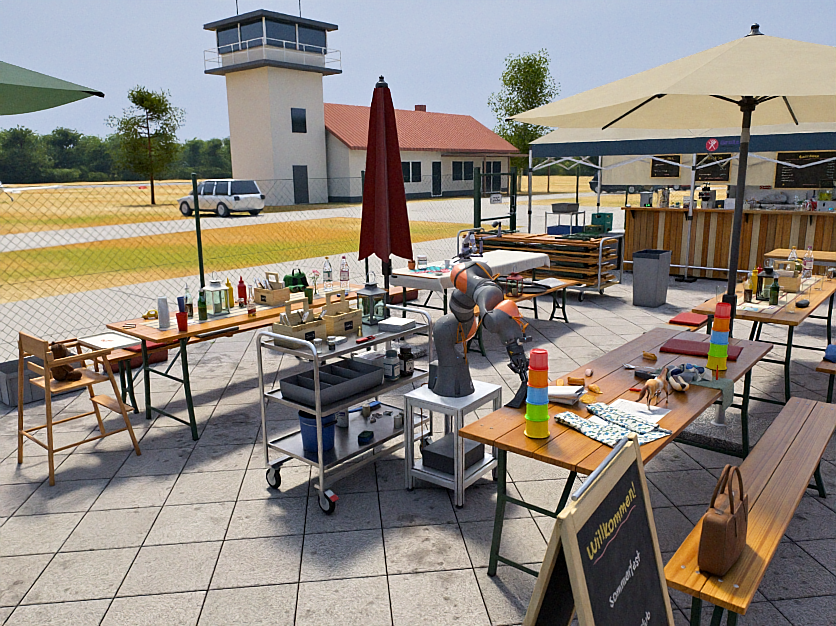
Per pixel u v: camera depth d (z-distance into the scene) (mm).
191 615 2729
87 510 3598
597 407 2814
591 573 1534
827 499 3592
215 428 4713
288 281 6063
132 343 4186
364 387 3735
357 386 3687
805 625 2616
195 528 3394
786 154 11648
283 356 6515
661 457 4140
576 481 3842
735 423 4493
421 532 3326
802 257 7160
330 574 2992
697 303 8715
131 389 5021
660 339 3994
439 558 3102
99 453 4323
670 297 9133
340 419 3992
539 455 2425
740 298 5168
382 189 5927
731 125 5225
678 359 3578
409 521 3431
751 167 12154
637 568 1775
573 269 8952
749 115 4033
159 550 3202
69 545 3256
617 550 1679
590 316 8050
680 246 10661
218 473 4010
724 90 2950
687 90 2964
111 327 4561
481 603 2778
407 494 3716
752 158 12114
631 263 11240
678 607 2743
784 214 9616
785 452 3091
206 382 5746
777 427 3381
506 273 7254
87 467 4119
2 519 3512
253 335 7376
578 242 8840
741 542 2216
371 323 4029
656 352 3718
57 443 4492
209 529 3383
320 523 3425
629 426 2640
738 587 2108
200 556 3147
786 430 3342
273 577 2976
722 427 4428
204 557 3139
